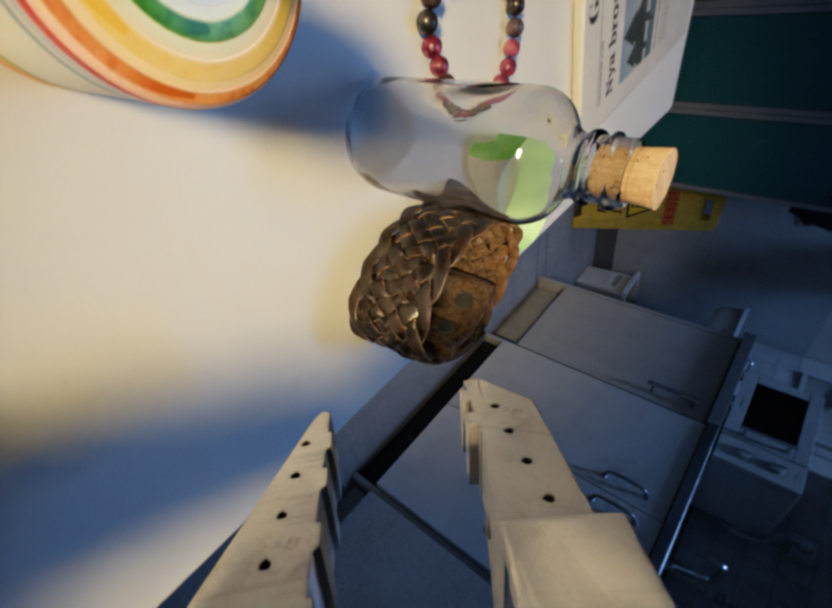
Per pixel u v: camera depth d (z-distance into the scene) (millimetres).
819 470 1909
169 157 117
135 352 127
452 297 207
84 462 127
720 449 1580
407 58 168
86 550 136
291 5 71
